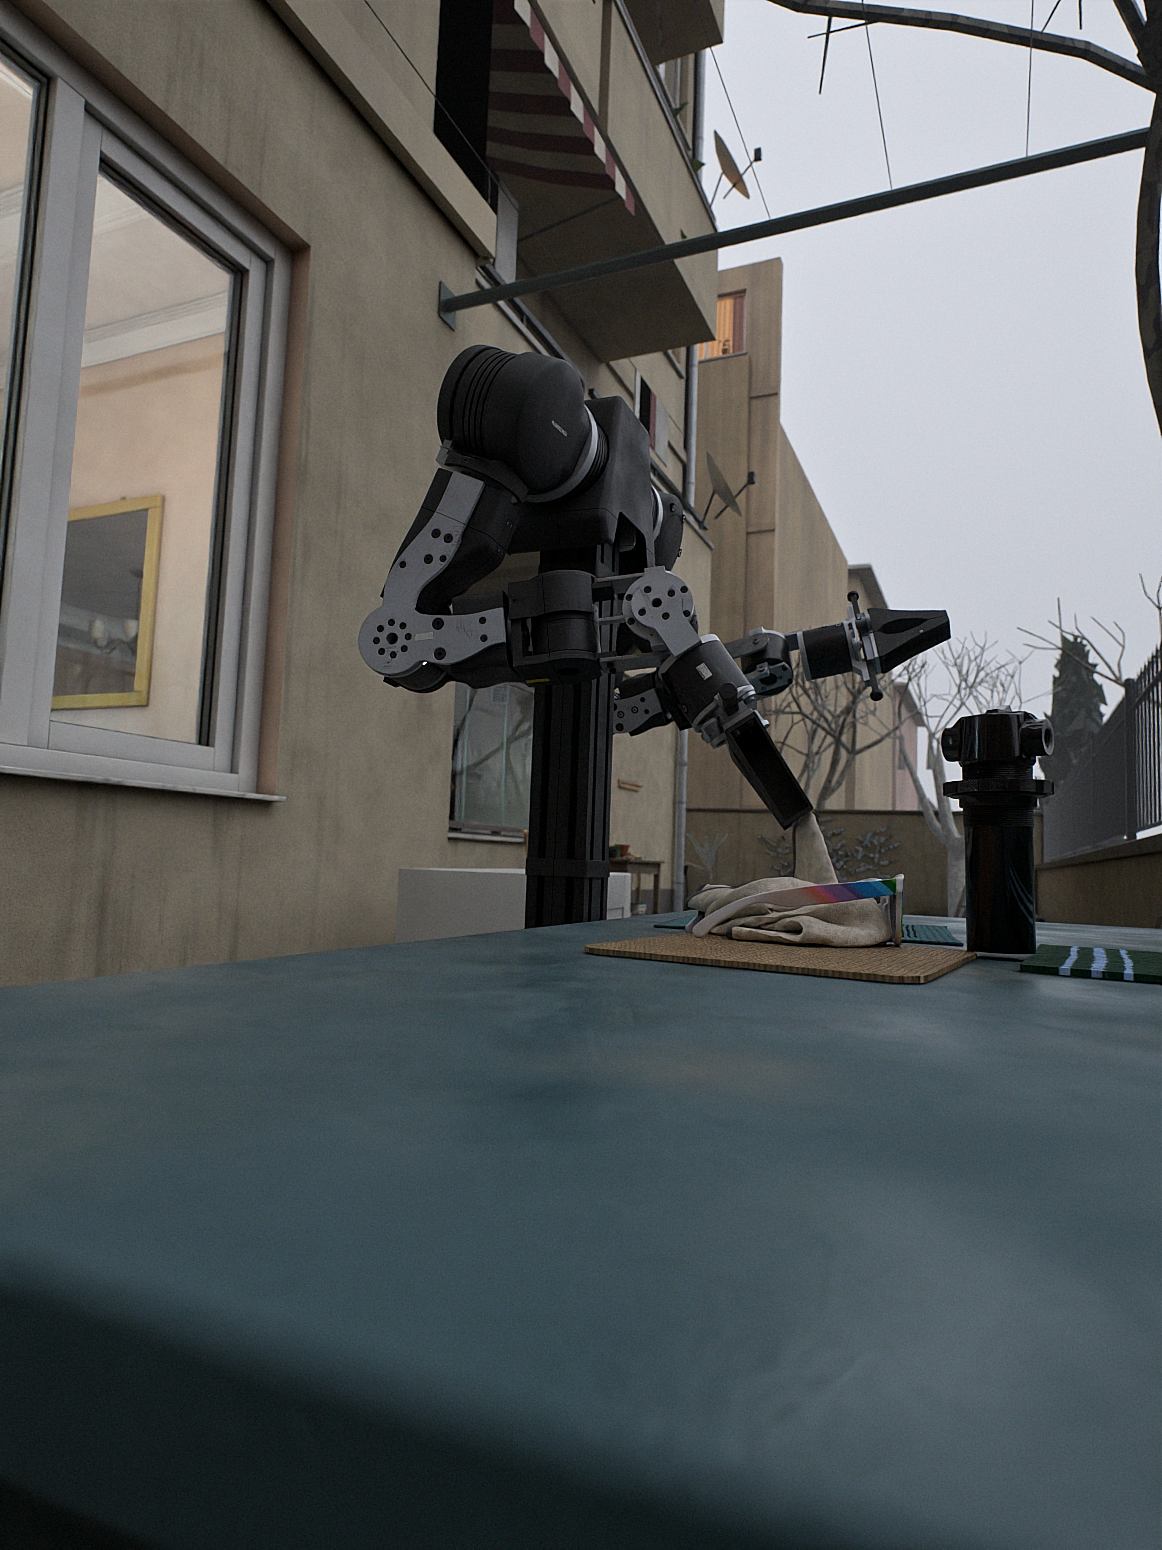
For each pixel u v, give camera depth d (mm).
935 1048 293
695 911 1089
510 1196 151
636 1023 318
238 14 2065
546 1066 247
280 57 2186
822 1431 91
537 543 885
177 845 1907
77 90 1765
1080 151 2136
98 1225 134
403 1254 128
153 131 1924
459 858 6828
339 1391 101
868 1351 107
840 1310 116
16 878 1594
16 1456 118
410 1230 136
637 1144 182
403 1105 204
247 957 2084
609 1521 87
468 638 752
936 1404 97
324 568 2325
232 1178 155
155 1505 108
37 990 340
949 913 12542
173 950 1897
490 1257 128
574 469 836
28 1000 318
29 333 1690
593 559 902
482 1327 109
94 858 1732
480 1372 99
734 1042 291
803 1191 159
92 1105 195
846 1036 308
